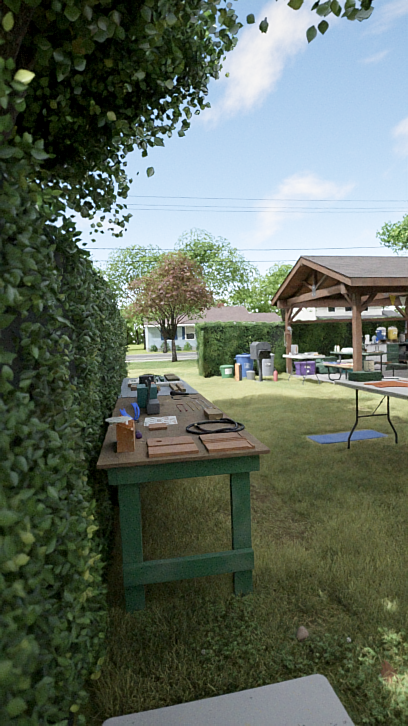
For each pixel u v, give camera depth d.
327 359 12.124
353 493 2.996
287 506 2.846
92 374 1.962
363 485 3.129
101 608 1.366
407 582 1.843
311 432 4.923
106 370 2.870
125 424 1.863
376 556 2.077
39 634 0.758
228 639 1.554
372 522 2.437
